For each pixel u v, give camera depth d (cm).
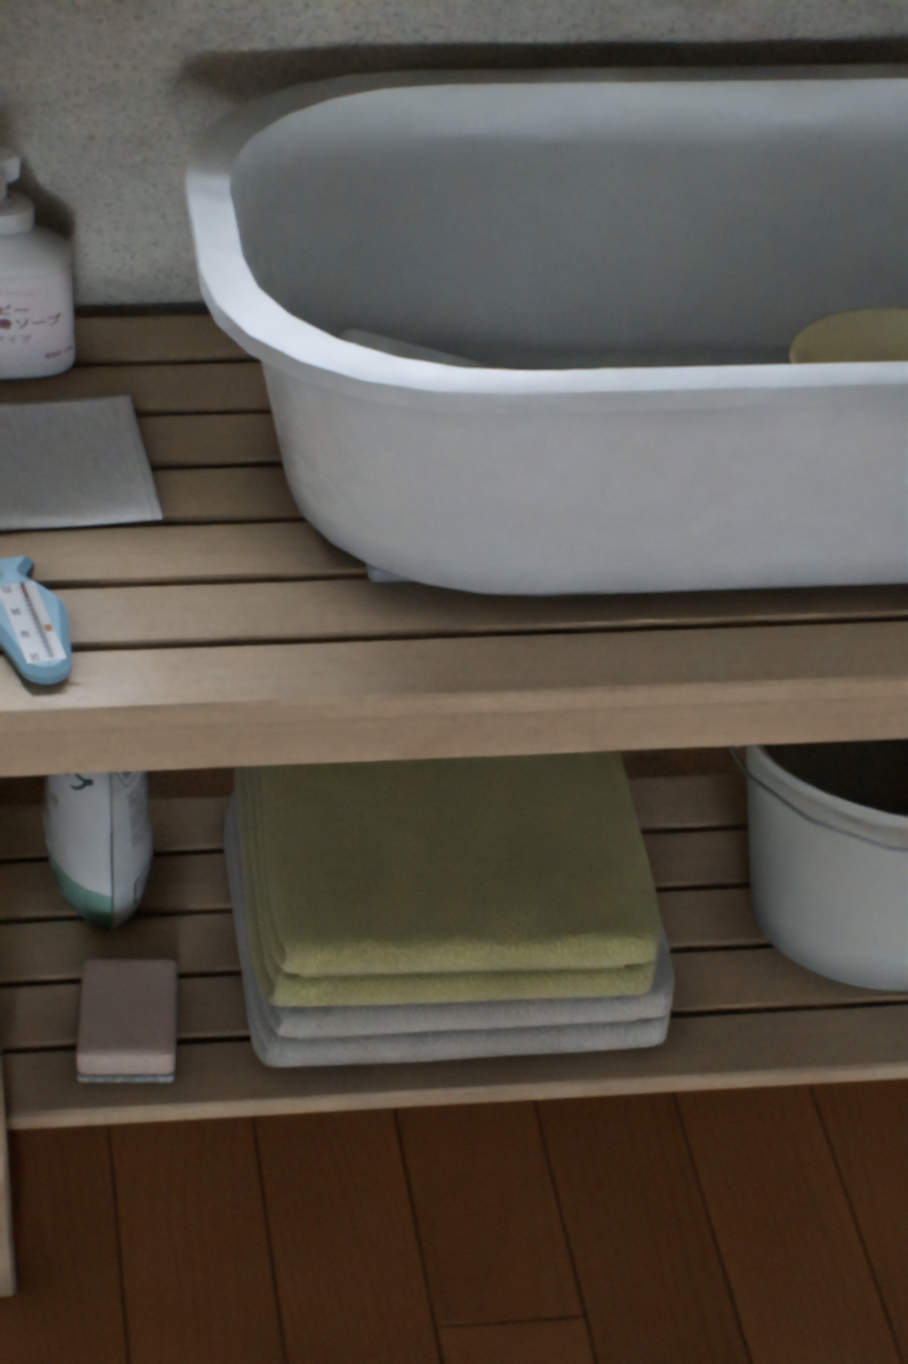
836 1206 237.2
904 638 192.7
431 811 226.3
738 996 231.7
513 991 218.3
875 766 242.8
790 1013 230.5
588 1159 239.8
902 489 187.1
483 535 186.8
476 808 226.7
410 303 210.9
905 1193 238.7
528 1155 239.8
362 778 228.8
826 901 226.4
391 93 201.7
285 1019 218.8
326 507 191.8
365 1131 241.0
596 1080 223.9
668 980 223.2
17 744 186.5
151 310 221.4
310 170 201.0
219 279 181.1
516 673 187.8
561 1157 239.8
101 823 224.9
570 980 218.6
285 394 186.3
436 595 193.8
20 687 184.3
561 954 216.1
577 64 210.9
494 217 208.5
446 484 183.4
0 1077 207.9
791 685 188.8
